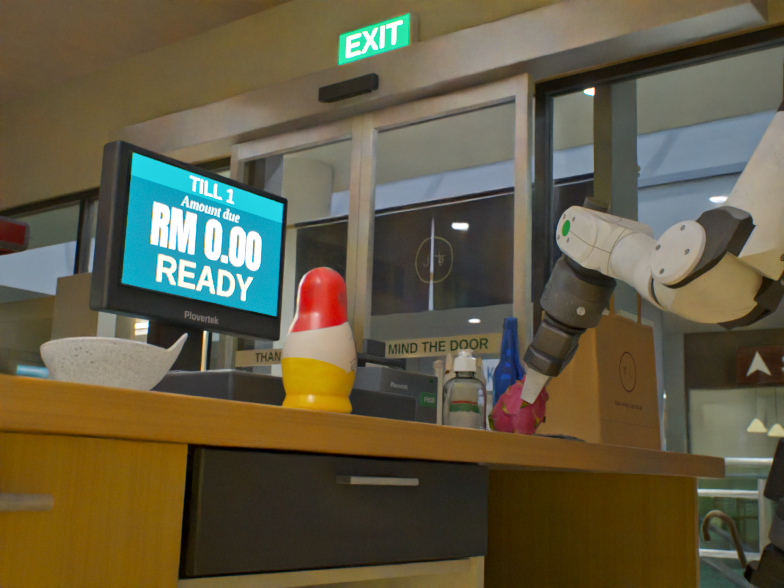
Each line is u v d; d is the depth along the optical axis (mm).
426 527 1158
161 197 1313
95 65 4854
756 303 1112
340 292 1068
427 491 1166
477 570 1271
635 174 3384
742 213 1064
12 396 720
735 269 1096
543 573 2038
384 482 1067
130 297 1266
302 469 1000
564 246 1353
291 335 1054
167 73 4552
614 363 1754
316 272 1071
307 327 1046
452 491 1206
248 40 4242
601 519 1981
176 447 875
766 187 1060
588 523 1996
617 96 3320
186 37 4502
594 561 1975
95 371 921
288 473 983
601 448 1469
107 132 4763
